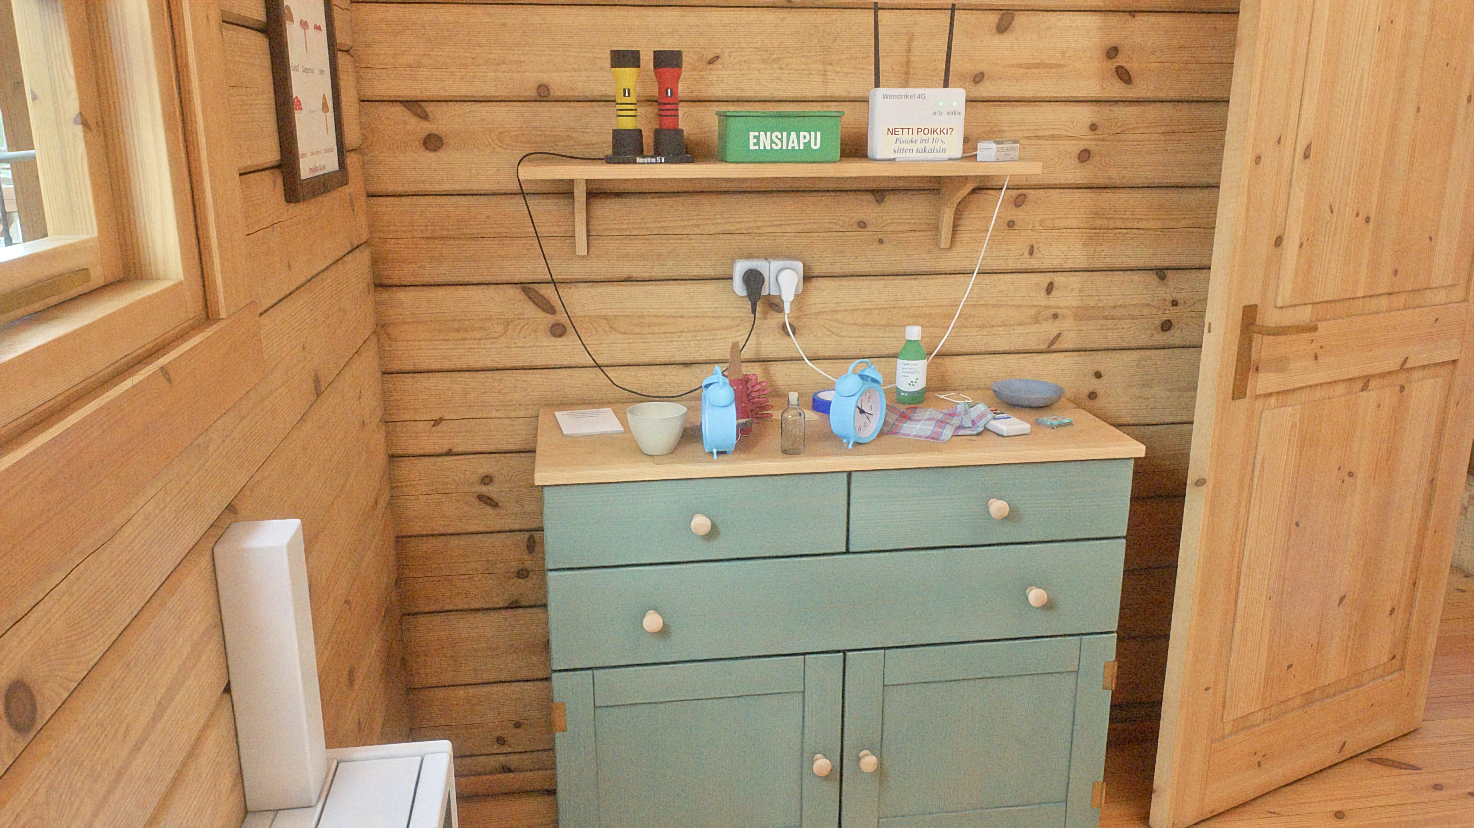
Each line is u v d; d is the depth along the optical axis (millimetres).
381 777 1239
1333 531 2237
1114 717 2531
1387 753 2493
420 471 2153
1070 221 2213
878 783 1997
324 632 1558
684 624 1861
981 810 2045
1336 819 2263
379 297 2058
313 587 1504
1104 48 2134
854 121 2101
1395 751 2500
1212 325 1952
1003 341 2258
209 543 1095
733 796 1966
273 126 1387
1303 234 1981
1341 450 2187
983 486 1875
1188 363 2330
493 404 2140
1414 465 2322
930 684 1965
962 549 1901
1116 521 1929
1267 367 2012
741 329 2173
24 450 693
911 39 2077
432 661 2258
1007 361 2270
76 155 961
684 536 1820
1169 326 2302
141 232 1028
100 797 824
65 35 936
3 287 812
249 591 1109
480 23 1962
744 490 1815
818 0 2035
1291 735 2329
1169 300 2287
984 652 1959
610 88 2022
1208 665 2135
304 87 1527
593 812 1928
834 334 2203
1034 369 2283
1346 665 2375
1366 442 2221
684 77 2036
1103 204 2214
